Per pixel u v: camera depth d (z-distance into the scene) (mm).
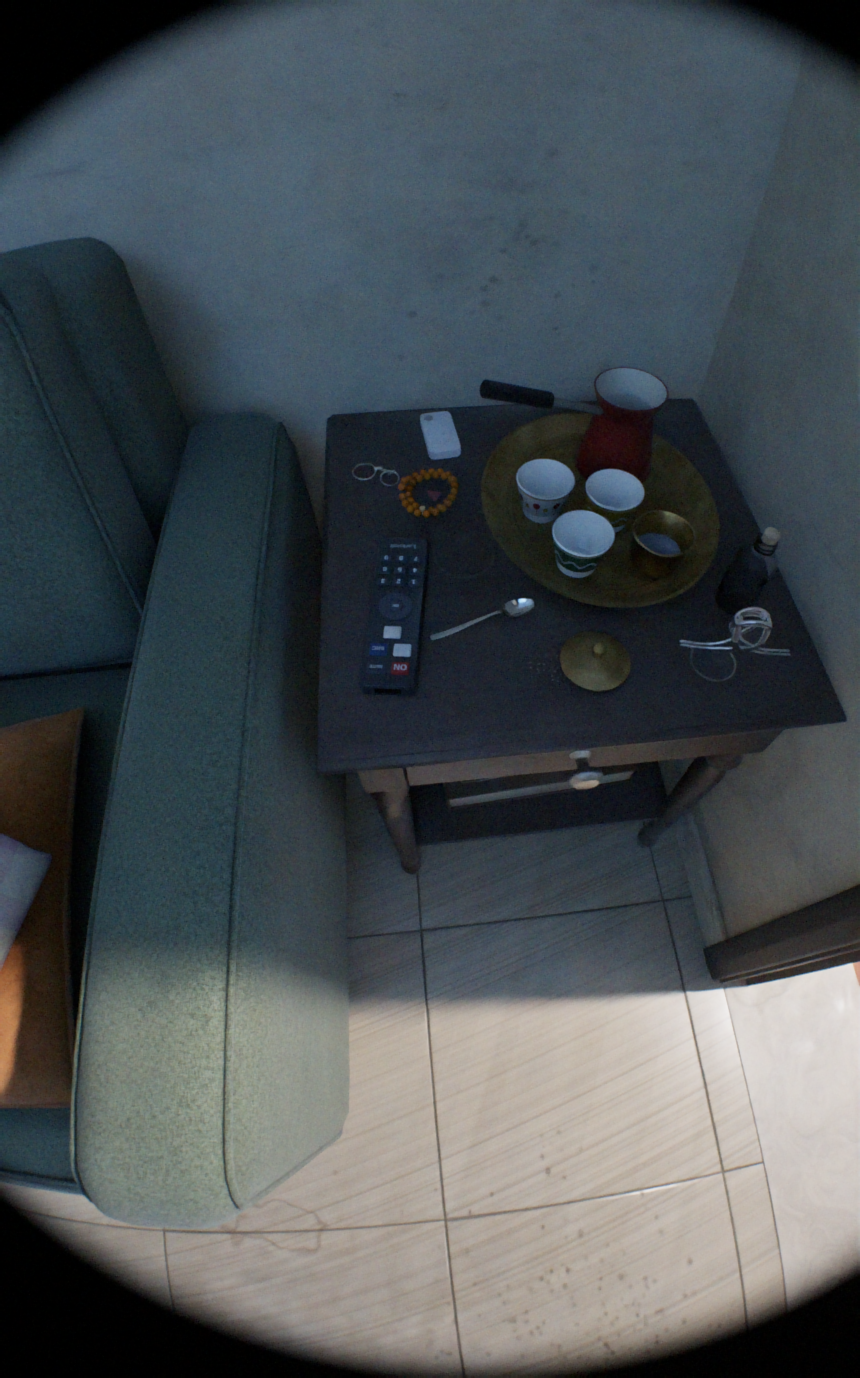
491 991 933
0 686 697
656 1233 760
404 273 671
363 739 540
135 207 566
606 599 621
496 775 639
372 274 668
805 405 617
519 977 944
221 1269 716
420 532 671
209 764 483
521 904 1003
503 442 724
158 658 533
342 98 515
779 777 739
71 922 563
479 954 961
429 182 592
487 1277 730
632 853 1051
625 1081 868
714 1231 759
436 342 749
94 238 530
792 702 570
